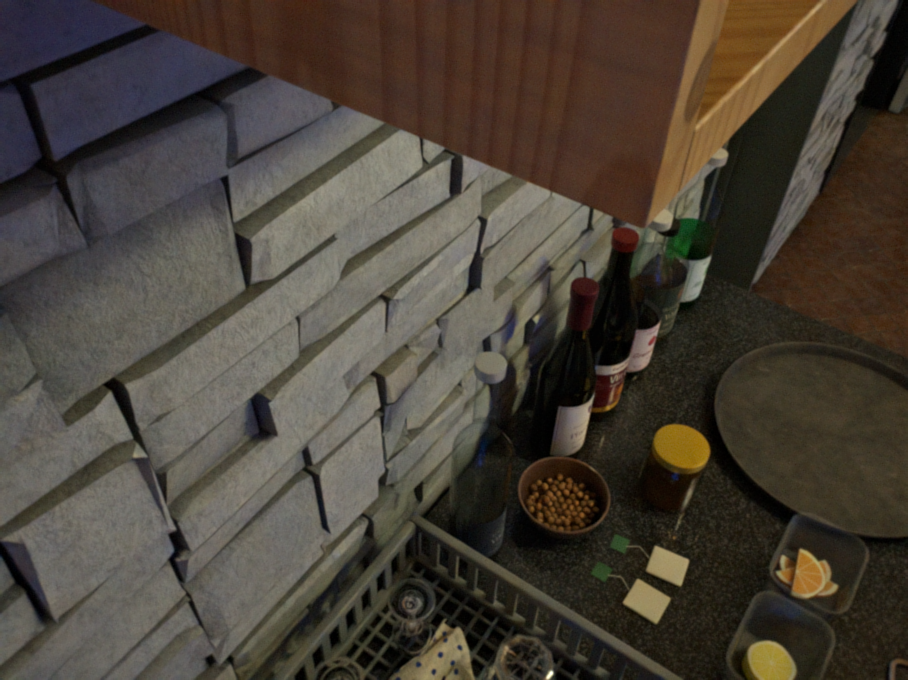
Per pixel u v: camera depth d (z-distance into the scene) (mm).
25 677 564
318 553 892
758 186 2534
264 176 566
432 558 1006
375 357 804
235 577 753
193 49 467
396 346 834
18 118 405
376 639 968
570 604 1008
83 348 498
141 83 448
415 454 984
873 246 3044
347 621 983
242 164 541
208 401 611
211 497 658
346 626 929
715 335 1361
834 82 2419
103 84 429
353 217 652
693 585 1033
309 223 609
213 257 553
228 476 671
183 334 570
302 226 604
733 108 226
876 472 1164
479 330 987
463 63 209
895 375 1289
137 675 701
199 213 532
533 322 1120
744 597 1023
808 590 1011
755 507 1120
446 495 1116
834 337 1367
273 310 623
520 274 1035
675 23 171
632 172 198
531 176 217
